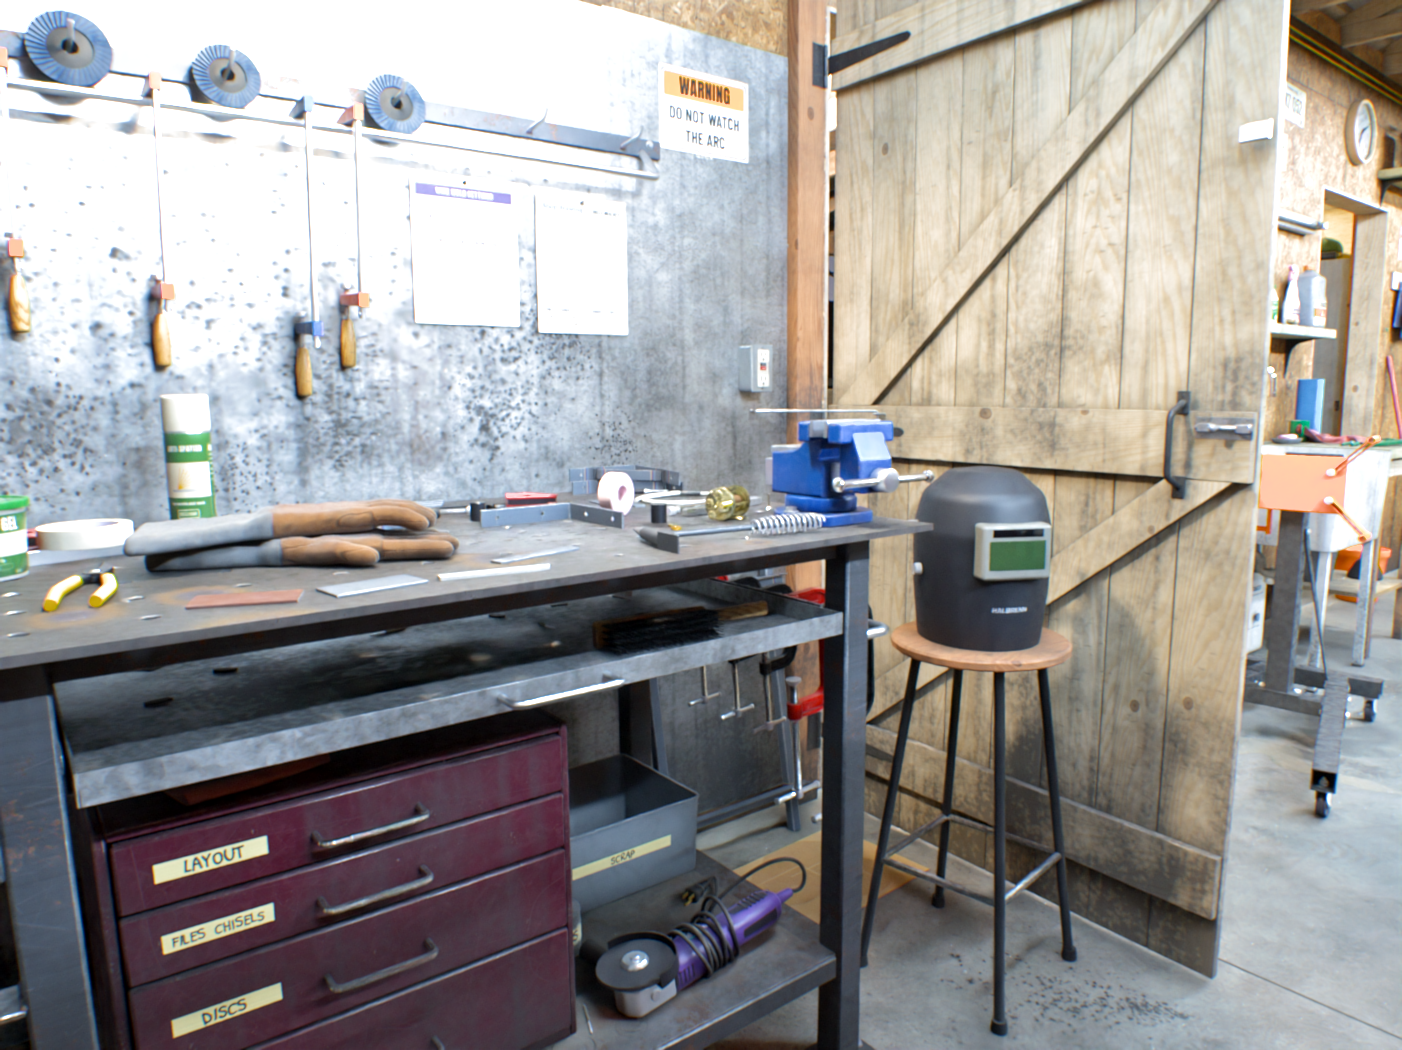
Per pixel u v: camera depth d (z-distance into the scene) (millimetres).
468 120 1772
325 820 1039
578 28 1900
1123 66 1670
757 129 2212
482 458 1878
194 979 969
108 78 1420
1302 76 4054
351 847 1060
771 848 2267
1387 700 3262
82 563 1120
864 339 2278
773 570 2399
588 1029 1308
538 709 1278
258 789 1019
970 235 1998
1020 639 1616
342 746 952
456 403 1831
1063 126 1778
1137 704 1784
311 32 1592
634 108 2001
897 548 2252
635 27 1980
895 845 1806
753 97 2194
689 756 2295
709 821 2152
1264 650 3913
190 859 955
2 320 1374
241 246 1565
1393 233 4972
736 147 2177
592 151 1952
